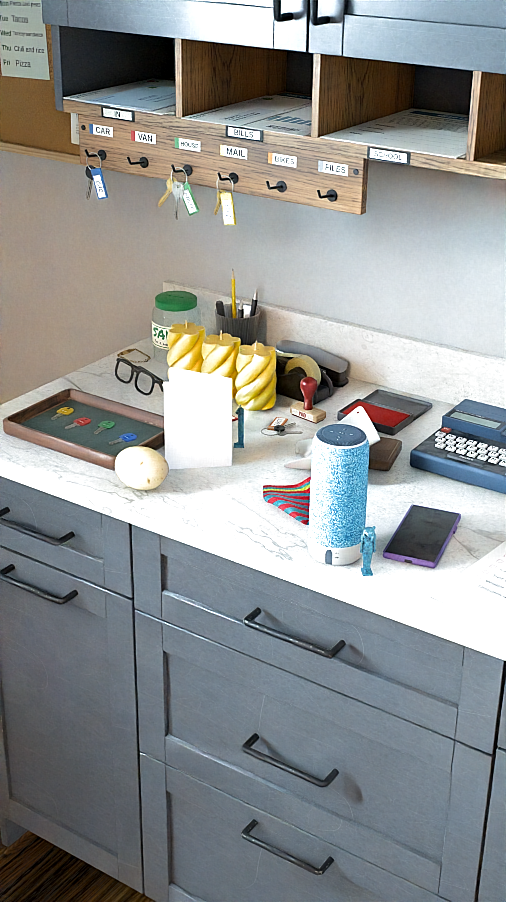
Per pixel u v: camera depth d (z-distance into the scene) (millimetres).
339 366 2185
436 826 1724
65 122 2418
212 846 2028
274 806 1891
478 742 1614
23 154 2504
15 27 2402
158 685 1944
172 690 1943
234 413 2092
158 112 1889
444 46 1587
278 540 1706
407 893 1794
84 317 2599
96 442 1962
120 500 1805
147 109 1904
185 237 2367
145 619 1904
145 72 2167
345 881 1874
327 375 2205
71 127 2413
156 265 2434
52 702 2137
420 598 1577
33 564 2014
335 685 1725
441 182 2022
